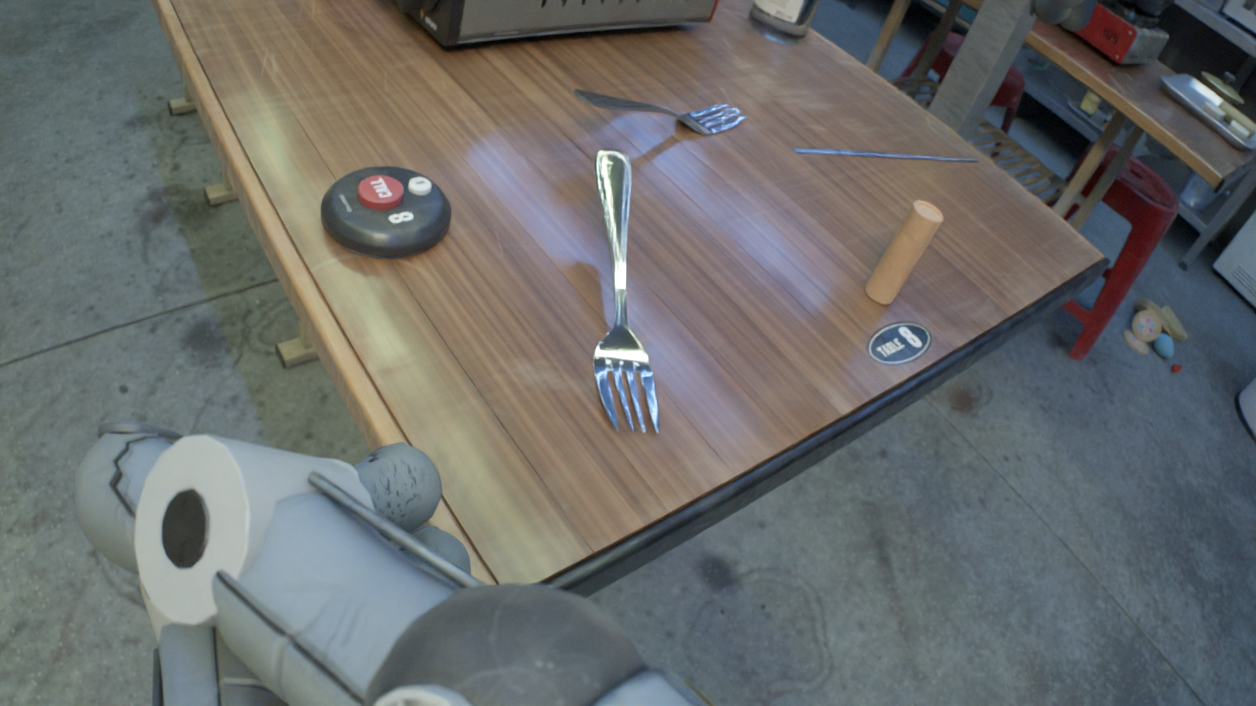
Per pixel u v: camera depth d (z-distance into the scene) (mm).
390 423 335
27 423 1029
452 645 83
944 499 1406
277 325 1295
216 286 1318
